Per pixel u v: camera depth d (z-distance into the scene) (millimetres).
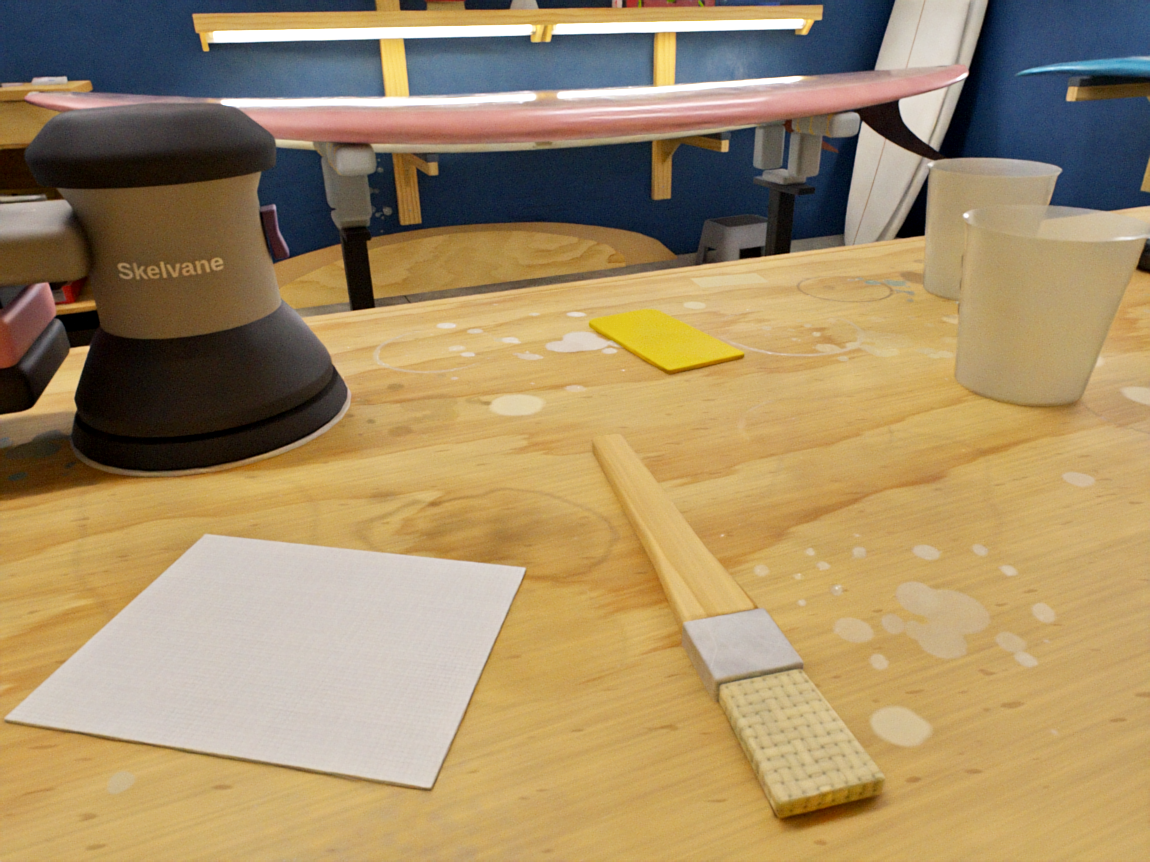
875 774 189
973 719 213
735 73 3971
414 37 3381
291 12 3183
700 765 202
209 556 285
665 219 4144
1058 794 192
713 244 3904
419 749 206
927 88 1972
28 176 3065
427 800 194
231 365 345
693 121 1674
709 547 286
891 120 2168
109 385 341
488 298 559
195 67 3138
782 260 631
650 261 4123
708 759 203
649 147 3958
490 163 3703
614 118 1605
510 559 282
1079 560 274
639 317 505
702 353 447
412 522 304
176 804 194
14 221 323
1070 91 2831
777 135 2120
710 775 199
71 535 301
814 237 4530
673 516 289
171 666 235
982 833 183
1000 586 263
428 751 205
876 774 189
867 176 4154
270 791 197
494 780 199
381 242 3646
